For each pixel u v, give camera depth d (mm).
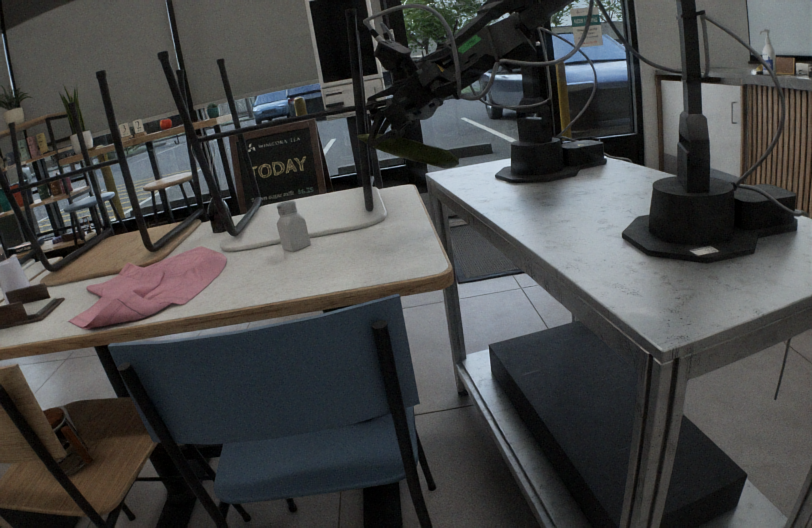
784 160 2141
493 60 696
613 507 849
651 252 660
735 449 1181
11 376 584
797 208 2110
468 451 1411
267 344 598
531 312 2131
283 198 2902
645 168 1130
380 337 598
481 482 1287
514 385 1299
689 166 629
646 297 558
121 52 2905
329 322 602
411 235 976
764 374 1432
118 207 5038
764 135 2257
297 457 843
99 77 891
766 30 2016
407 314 2301
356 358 629
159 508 1315
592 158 1219
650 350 477
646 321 510
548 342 1437
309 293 784
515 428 1260
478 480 1296
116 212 2772
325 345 611
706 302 521
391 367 622
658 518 561
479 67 703
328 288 791
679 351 460
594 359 1314
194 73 3009
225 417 634
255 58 3011
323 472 799
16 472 841
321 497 1315
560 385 1238
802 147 1986
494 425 1301
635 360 514
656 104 3272
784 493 992
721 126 2616
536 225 856
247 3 2878
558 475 1078
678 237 662
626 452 975
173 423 644
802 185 2042
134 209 1047
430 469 1365
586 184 1063
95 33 2836
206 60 2986
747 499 872
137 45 2901
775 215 659
